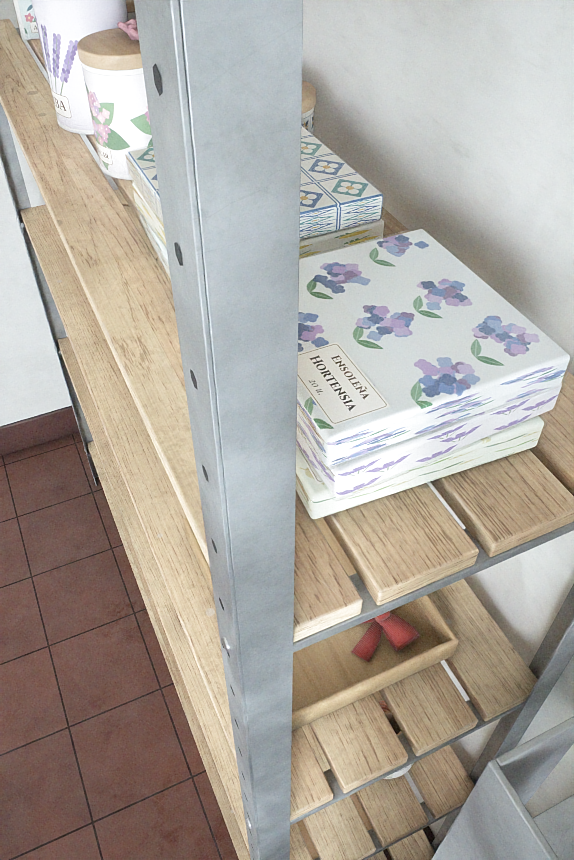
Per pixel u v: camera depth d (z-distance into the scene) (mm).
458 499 440
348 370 405
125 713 1476
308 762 643
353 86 728
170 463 459
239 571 308
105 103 685
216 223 190
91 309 1133
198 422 264
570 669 685
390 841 882
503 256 592
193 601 761
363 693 677
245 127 175
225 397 235
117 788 1371
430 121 627
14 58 1008
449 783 929
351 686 664
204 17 154
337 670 701
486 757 885
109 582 1700
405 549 412
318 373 403
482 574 790
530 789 208
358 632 730
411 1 599
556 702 726
